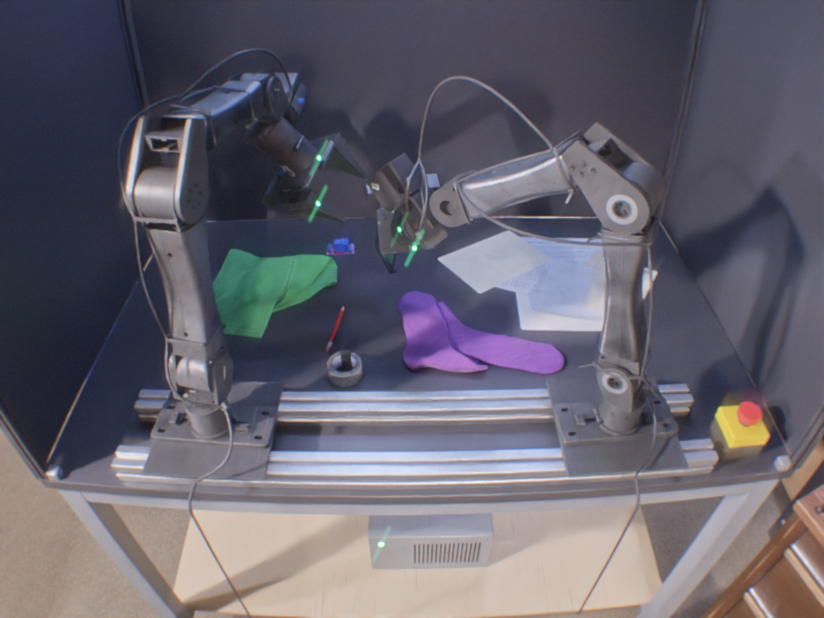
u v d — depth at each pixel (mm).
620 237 682
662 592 1215
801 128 823
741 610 1072
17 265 804
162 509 1751
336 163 1025
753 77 950
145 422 938
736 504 937
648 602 1291
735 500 942
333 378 1002
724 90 1062
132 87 1181
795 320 867
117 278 1148
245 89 774
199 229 705
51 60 859
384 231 962
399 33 1157
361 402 937
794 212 862
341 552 1419
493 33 1157
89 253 1031
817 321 807
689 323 1129
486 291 1211
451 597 1324
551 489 843
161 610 1187
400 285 1228
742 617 1069
